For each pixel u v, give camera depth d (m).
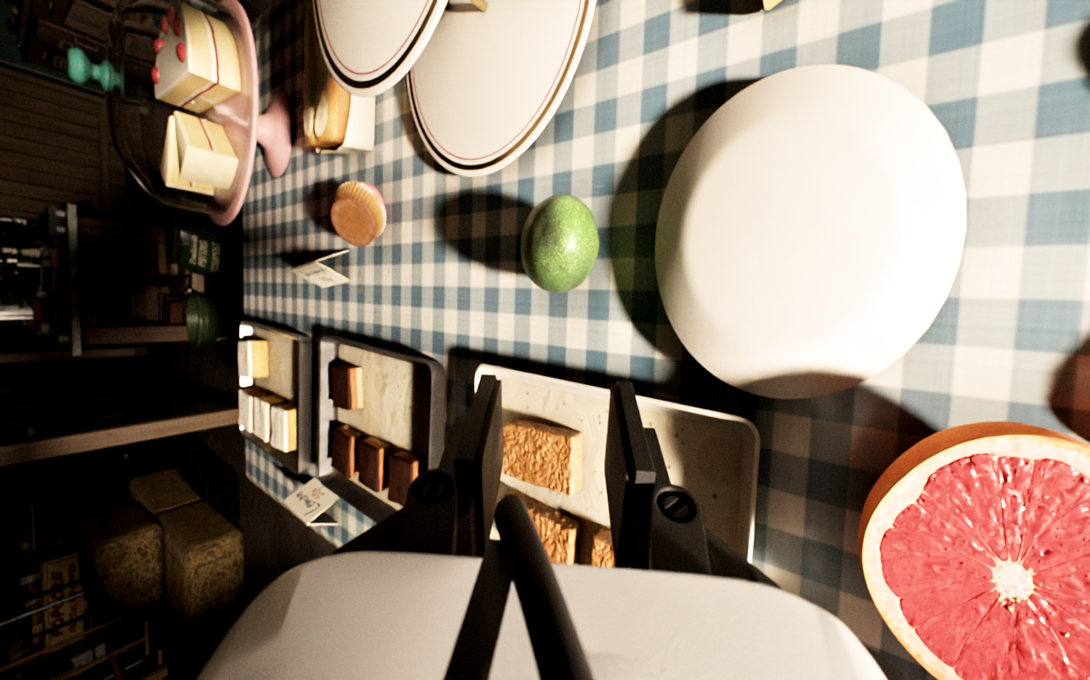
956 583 0.190
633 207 0.337
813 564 0.269
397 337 0.537
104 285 4.372
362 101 0.534
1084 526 0.166
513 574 0.055
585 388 0.337
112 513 3.155
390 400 0.542
